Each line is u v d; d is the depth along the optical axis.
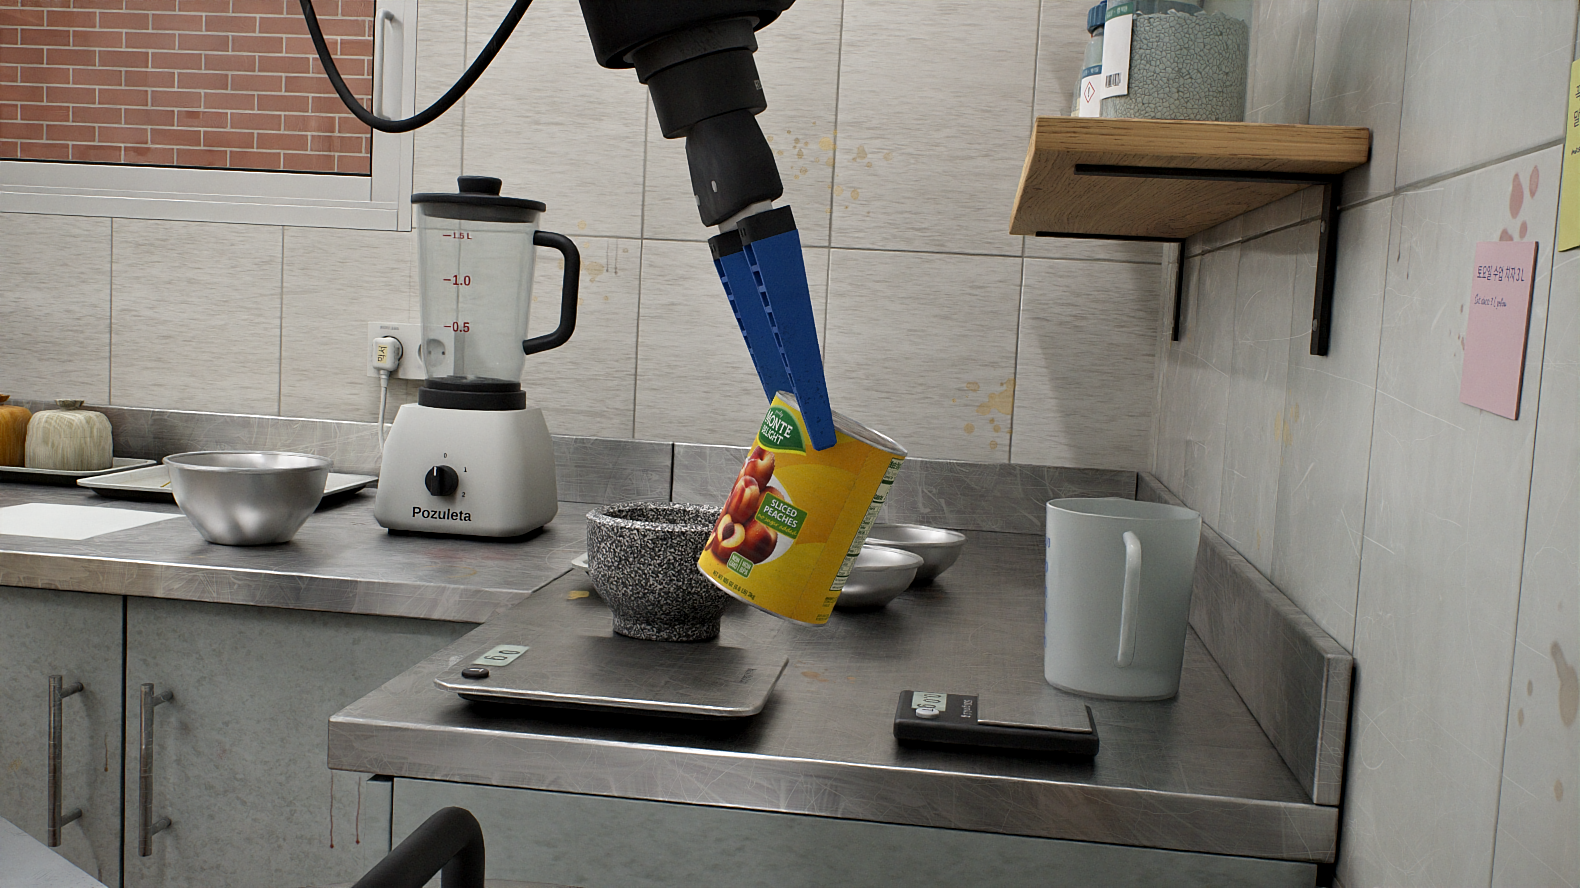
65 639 1.457
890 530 1.599
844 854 0.899
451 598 1.377
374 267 2.005
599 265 1.966
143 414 2.045
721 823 0.907
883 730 0.969
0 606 1.462
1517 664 0.606
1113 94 0.953
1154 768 0.917
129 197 2.071
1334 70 1.008
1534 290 0.614
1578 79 0.578
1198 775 0.907
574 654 1.056
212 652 1.438
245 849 1.452
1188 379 1.615
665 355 1.965
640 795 0.912
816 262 1.930
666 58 0.721
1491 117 0.683
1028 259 1.895
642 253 1.957
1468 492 0.680
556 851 0.922
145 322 2.053
